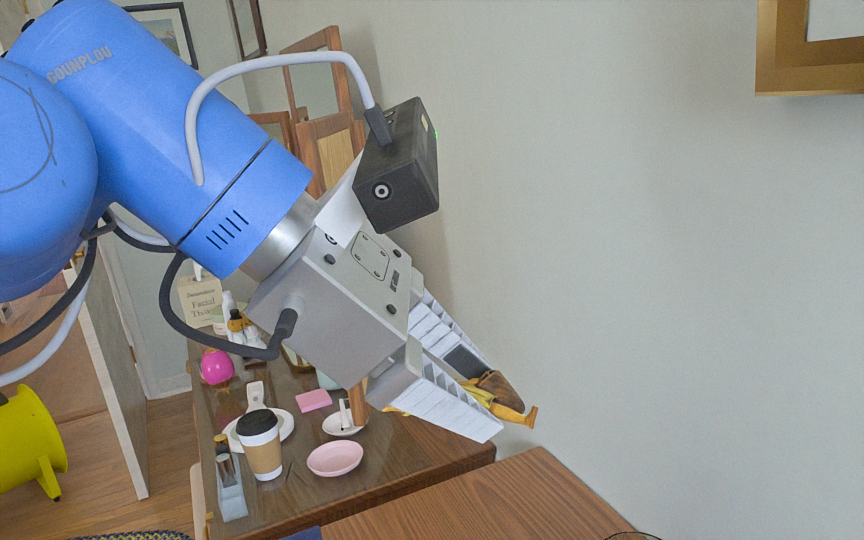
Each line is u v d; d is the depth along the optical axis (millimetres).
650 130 535
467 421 353
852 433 426
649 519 677
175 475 2407
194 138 278
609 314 654
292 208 316
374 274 337
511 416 370
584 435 763
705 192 495
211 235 297
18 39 263
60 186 213
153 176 283
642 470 667
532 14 653
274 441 999
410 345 328
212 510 970
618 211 600
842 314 412
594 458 754
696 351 547
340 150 988
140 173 282
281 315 287
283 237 312
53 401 3196
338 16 1282
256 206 296
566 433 804
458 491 803
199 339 273
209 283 1743
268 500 976
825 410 441
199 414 1277
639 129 547
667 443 616
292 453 1095
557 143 667
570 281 709
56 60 262
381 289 330
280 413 1193
